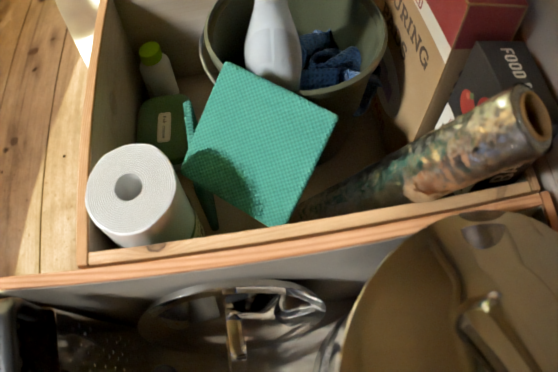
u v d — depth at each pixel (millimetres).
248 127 364
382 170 331
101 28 398
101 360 325
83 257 301
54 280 278
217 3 418
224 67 362
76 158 760
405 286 228
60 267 672
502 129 226
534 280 220
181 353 438
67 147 770
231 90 363
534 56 315
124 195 331
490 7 272
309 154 353
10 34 919
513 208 300
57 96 822
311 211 431
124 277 281
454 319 213
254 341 381
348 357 216
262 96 356
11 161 759
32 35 908
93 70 374
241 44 488
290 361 435
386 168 326
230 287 310
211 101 370
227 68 361
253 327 352
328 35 492
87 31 531
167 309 323
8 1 983
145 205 305
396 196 324
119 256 302
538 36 302
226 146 373
